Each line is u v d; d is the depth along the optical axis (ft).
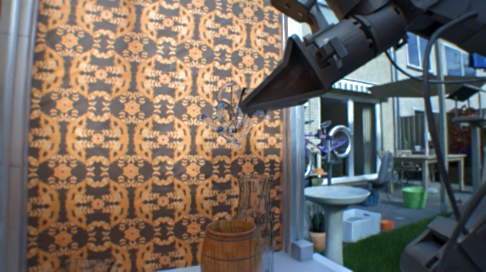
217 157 1.918
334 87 21.072
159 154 1.745
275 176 2.115
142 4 1.730
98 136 1.584
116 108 1.639
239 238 1.218
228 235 1.214
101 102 1.600
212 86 1.927
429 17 0.901
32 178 1.408
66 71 1.513
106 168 1.595
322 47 0.687
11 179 1.266
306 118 20.741
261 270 1.276
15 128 1.285
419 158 14.776
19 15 1.333
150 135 1.725
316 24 0.923
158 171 1.736
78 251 1.490
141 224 1.667
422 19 0.932
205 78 1.907
